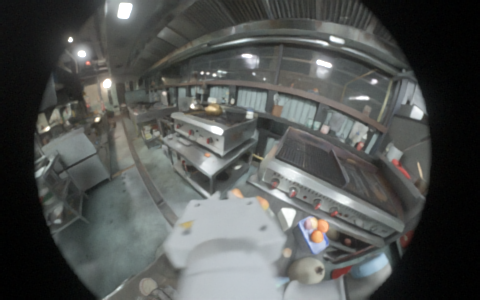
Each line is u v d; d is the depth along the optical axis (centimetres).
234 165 170.0
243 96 163.4
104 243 46.5
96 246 38.5
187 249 5.9
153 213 98.8
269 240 6.7
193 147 115.1
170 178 150.5
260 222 9.2
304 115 122.0
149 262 54.4
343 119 82.2
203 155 104.4
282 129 149.4
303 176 51.5
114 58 121.8
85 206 63.2
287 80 279.5
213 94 196.4
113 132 270.0
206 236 7.4
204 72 448.3
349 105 194.0
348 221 40.1
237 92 164.2
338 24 30.1
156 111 184.7
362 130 70.8
